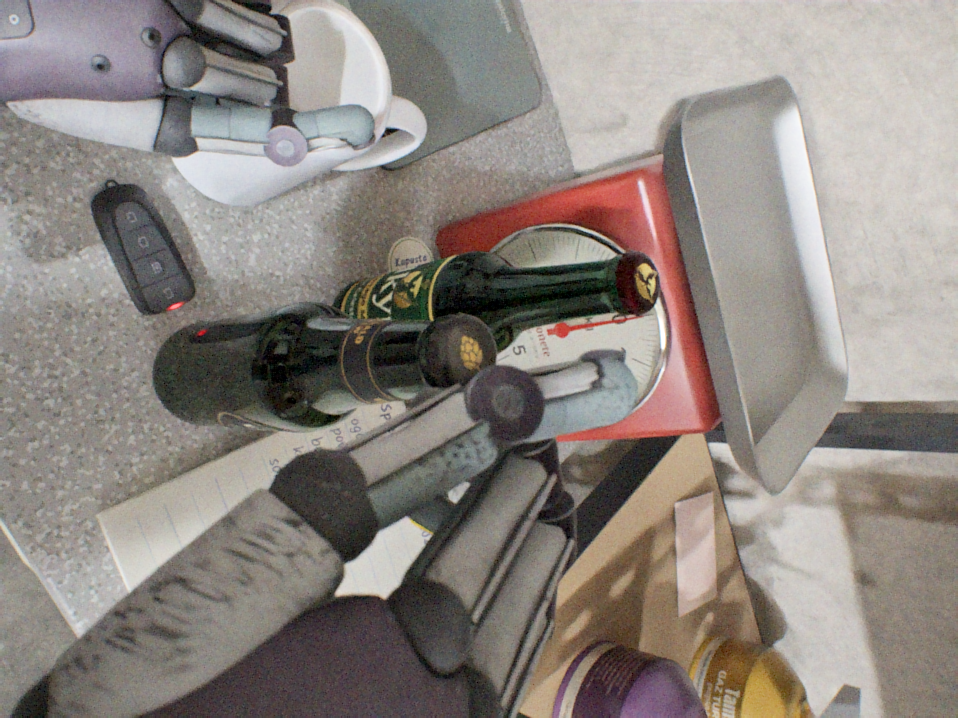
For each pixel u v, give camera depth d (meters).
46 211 0.339
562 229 0.447
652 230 0.426
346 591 0.445
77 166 0.350
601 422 0.146
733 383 0.387
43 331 0.336
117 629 0.101
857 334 0.553
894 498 0.595
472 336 0.223
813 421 0.483
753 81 0.420
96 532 0.348
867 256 0.521
